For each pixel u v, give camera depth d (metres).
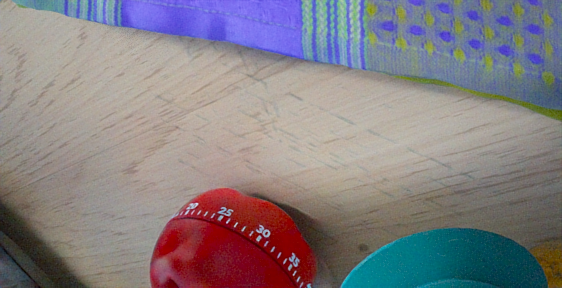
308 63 0.390
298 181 0.440
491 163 0.376
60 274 0.612
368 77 0.379
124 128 0.478
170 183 0.489
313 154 0.423
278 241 0.436
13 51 0.482
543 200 0.375
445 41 0.324
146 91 0.451
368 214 0.431
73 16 0.399
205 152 0.459
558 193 0.369
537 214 0.382
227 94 0.425
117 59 0.446
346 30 0.342
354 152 0.410
